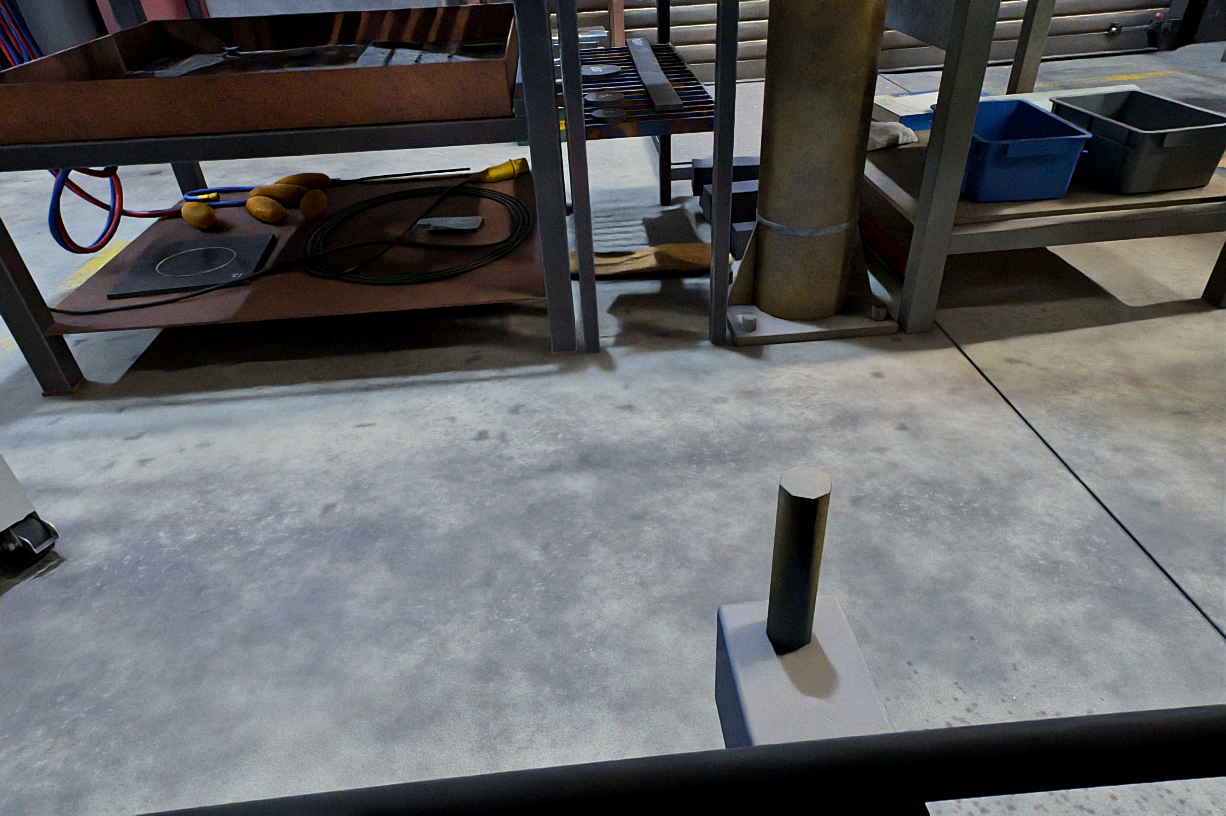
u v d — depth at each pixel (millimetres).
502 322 1652
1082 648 907
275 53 1631
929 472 1178
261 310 1463
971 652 908
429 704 883
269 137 1303
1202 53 3391
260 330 1671
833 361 1457
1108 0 3363
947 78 1289
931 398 1341
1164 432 1234
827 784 233
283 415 1392
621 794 231
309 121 1303
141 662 954
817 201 1414
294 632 979
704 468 1211
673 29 3282
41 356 1436
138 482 1250
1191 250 1779
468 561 1067
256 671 933
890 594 985
